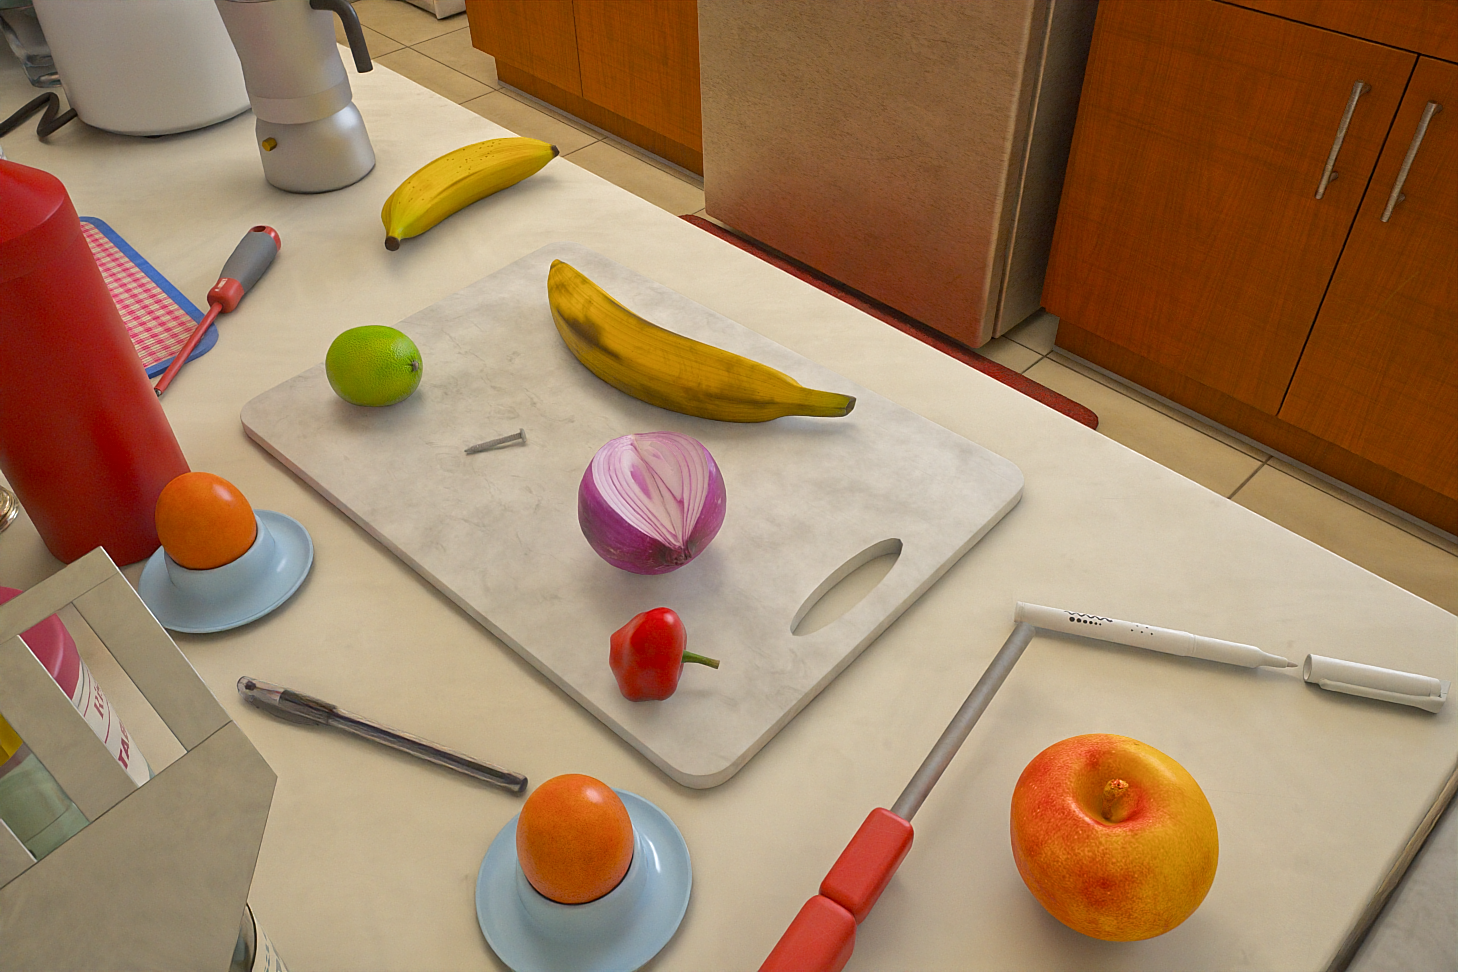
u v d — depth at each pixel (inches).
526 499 23.71
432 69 129.90
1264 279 70.06
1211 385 76.49
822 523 23.02
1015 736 19.70
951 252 82.44
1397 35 58.35
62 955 9.25
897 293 88.51
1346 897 17.43
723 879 17.85
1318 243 66.55
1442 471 67.89
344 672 21.01
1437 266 62.43
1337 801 18.65
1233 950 16.86
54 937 9.24
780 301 29.71
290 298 30.27
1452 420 65.98
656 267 31.04
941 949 16.96
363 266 31.37
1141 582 22.26
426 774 19.37
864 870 16.41
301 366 28.02
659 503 21.20
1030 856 15.91
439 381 26.75
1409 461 69.07
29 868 9.24
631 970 16.56
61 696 9.54
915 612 21.80
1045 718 19.96
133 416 21.75
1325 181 62.86
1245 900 17.43
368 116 38.37
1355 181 63.35
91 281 20.30
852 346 28.18
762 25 84.91
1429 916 17.80
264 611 21.80
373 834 18.55
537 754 19.62
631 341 25.32
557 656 20.64
